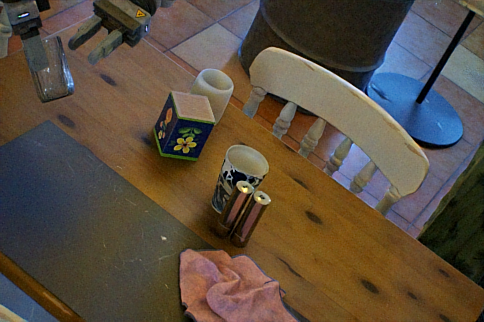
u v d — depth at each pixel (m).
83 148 2.192
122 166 2.200
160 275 2.018
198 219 2.172
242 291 2.056
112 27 2.075
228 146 2.380
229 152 2.177
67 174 2.119
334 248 2.267
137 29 2.047
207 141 2.364
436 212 3.182
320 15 3.832
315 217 2.317
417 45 4.760
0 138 2.121
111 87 2.373
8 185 2.035
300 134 3.936
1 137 2.124
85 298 1.907
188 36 4.120
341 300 2.159
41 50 1.923
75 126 2.233
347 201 2.400
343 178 3.843
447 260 3.167
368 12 3.806
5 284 1.986
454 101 4.532
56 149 2.159
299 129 3.957
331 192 2.401
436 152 4.196
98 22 2.054
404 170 2.481
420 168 2.455
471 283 2.357
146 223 2.105
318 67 2.545
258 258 2.156
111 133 2.261
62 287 1.905
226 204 2.133
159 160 2.257
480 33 5.089
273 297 2.063
